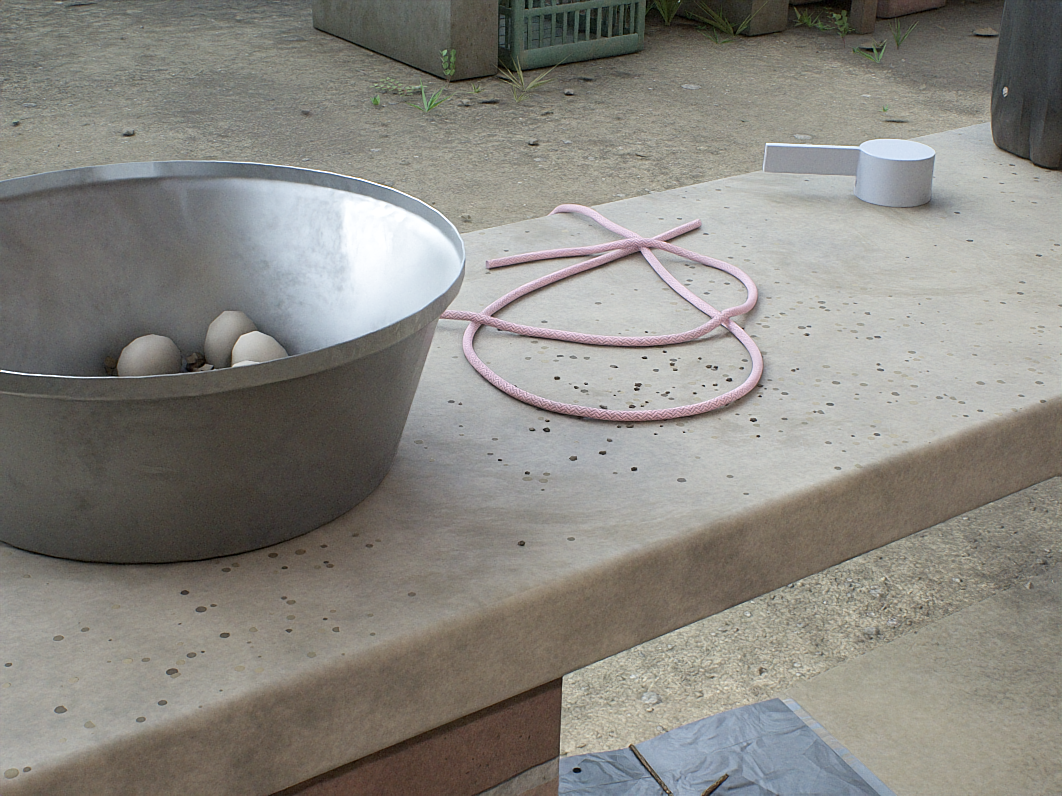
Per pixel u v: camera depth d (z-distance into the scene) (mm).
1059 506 1627
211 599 574
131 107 2878
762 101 3020
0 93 2931
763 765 1039
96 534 580
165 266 744
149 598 573
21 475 566
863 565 1511
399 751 628
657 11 3716
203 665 537
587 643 610
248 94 2981
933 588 1477
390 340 574
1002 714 1295
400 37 3186
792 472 672
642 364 768
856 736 1264
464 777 656
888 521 697
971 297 858
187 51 3269
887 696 1313
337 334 732
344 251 727
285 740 537
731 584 648
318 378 563
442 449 683
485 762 660
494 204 2439
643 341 785
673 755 1055
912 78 3208
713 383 750
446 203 2440
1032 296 861
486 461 674
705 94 3054
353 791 622
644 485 659
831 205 992
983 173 1060
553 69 3203
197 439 554
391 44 3220
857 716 1288
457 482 657
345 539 614
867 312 835
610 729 1271
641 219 959
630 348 785
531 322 812
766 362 774
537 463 674
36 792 486
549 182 2539
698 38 3477
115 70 3108
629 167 2621
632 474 667
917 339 804
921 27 3632
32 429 548
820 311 834
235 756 527
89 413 539
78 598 572
